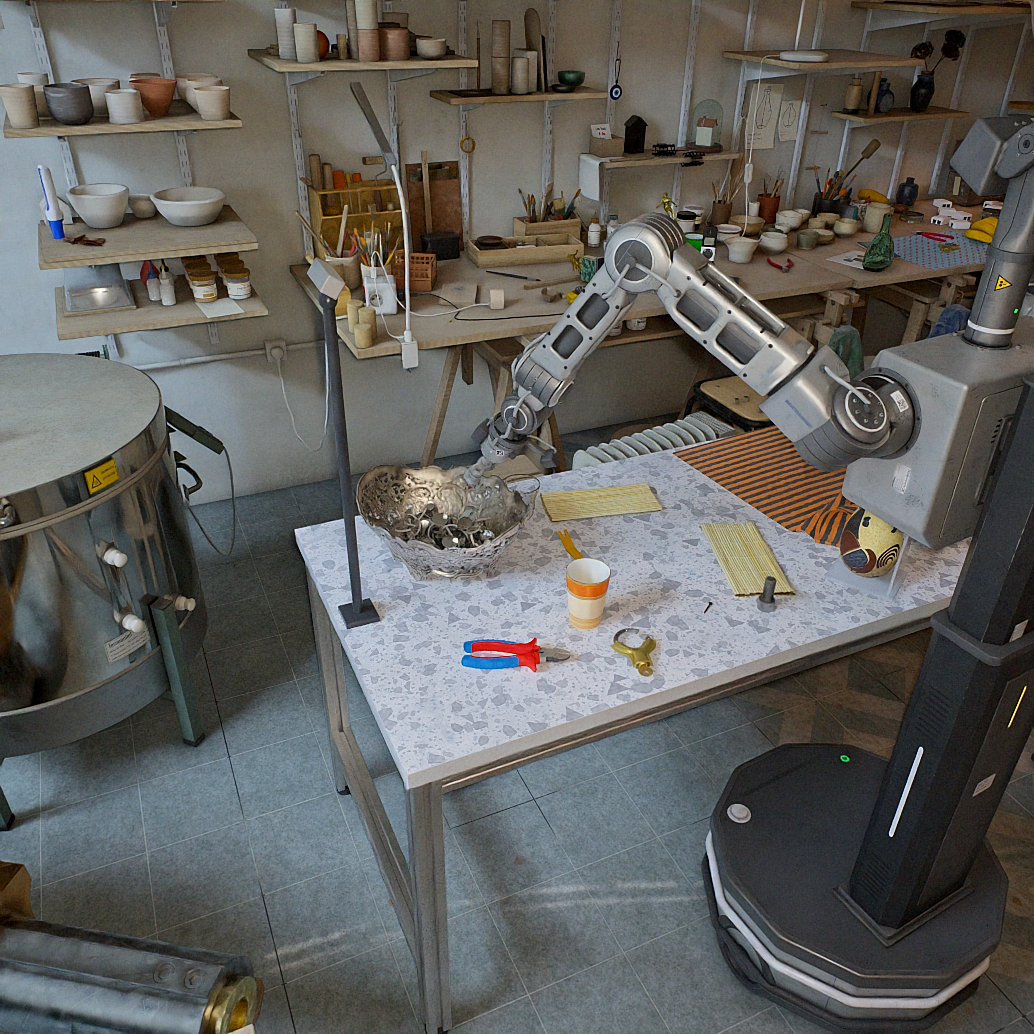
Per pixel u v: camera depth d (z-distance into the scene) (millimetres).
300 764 2277
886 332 4408
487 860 2046
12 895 1508
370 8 2374
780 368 1192
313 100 2822
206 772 2248
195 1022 1331
